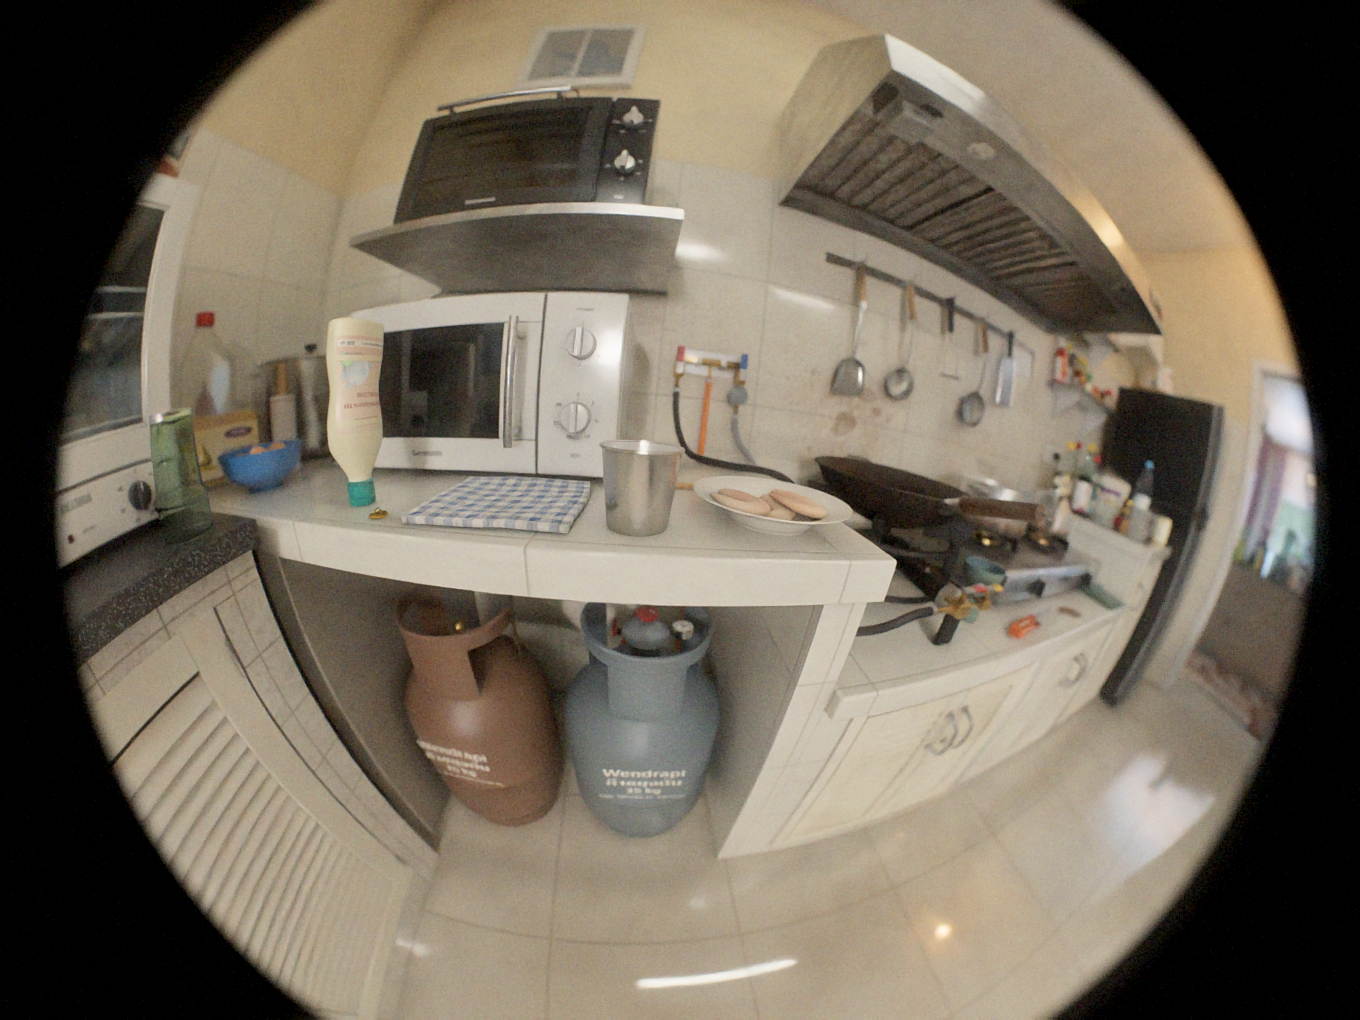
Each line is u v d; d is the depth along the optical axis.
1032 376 0.865
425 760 0.560
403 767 0.474
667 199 0.682
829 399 0.888
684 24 0.438
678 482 0.525
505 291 0.711
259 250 0.310
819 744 0.453
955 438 0.968
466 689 0.475
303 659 0.316
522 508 0.353
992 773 0.713
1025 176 0.301
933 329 0.849
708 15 0.421
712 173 0.664
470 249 0.446
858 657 0.468
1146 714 0.616
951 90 0.201
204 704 0.105
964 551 0.707
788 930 0.400
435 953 0.223
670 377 0.831
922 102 0.260
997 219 0.484
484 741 0.470
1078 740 0.695
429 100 0.435
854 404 0.899
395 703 0.503
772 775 0.467
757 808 0.506
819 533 0.389
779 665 0.457
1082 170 0.520
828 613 0.366
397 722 0.496
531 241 0.449
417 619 0.629
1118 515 0.746
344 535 0.252
